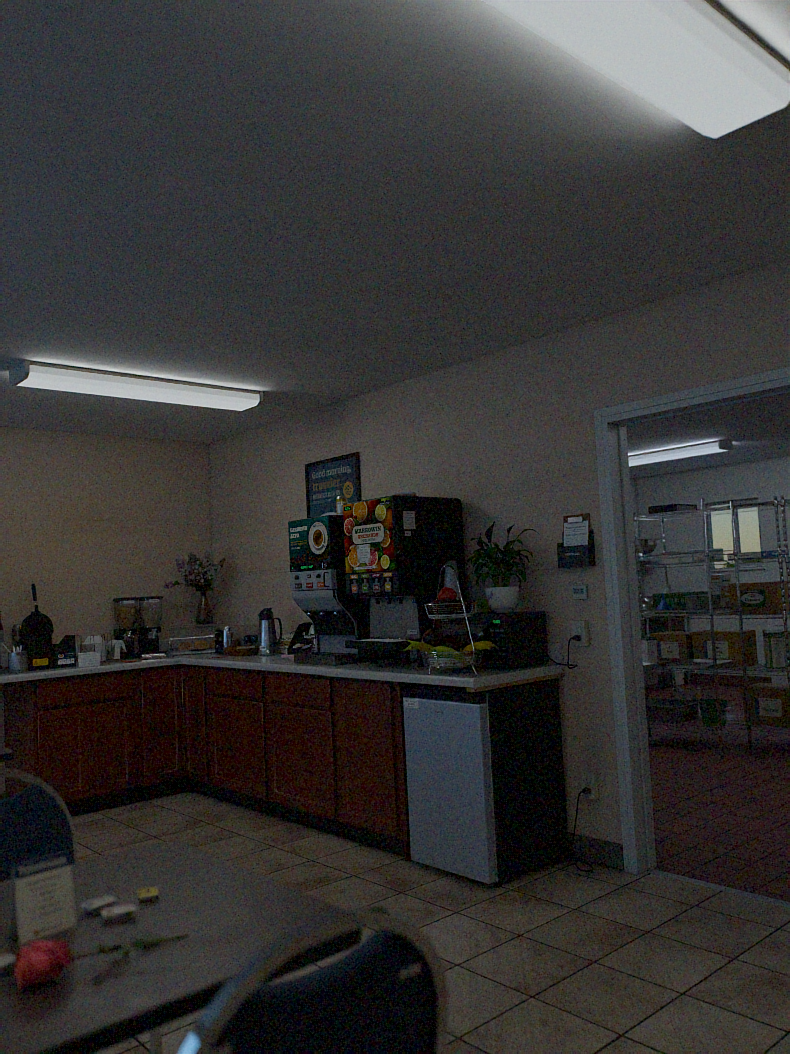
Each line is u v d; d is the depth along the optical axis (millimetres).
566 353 4066
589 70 1992
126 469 6201
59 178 2375
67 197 2489
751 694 6326
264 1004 1011
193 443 6580
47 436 5844
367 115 2135
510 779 3748
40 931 1473
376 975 1122
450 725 3784
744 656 6239
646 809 3801
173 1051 2483
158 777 5555
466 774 3708
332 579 4603
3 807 2091
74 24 1744
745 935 3071
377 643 4250
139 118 2098
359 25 1791
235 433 6306
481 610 4294
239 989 971
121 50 1834
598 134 2283
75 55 1843
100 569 6011
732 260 3268
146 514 6275
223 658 5467
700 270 3360
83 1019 1176
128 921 1523
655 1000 2638
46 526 5788
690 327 3582
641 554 6593
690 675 9919
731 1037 2410
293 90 2012
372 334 3995
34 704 5100
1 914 1589
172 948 1397
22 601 5644
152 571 6268
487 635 3993
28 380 4203
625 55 1808
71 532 5897
